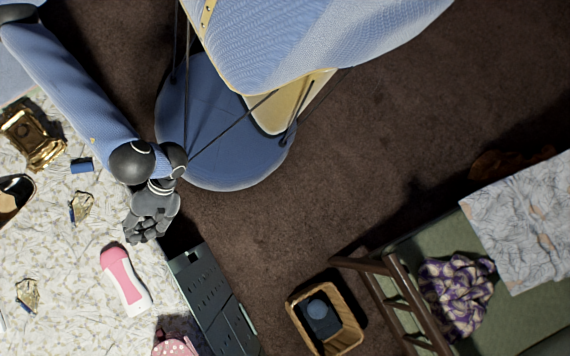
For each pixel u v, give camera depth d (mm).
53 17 2027
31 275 1386
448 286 1455
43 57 948
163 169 951
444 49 2039
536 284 1489
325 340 1923
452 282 1435
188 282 1489
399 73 2028
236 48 820
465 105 2020
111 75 2010
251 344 1793
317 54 820
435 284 1461
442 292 1443
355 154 1996
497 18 2054
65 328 1376
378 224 1973
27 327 1374
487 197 1503
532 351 1459
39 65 952
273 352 1924
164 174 961
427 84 2025
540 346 1463
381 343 1933
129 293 1339
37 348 1369
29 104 1426
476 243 1535
